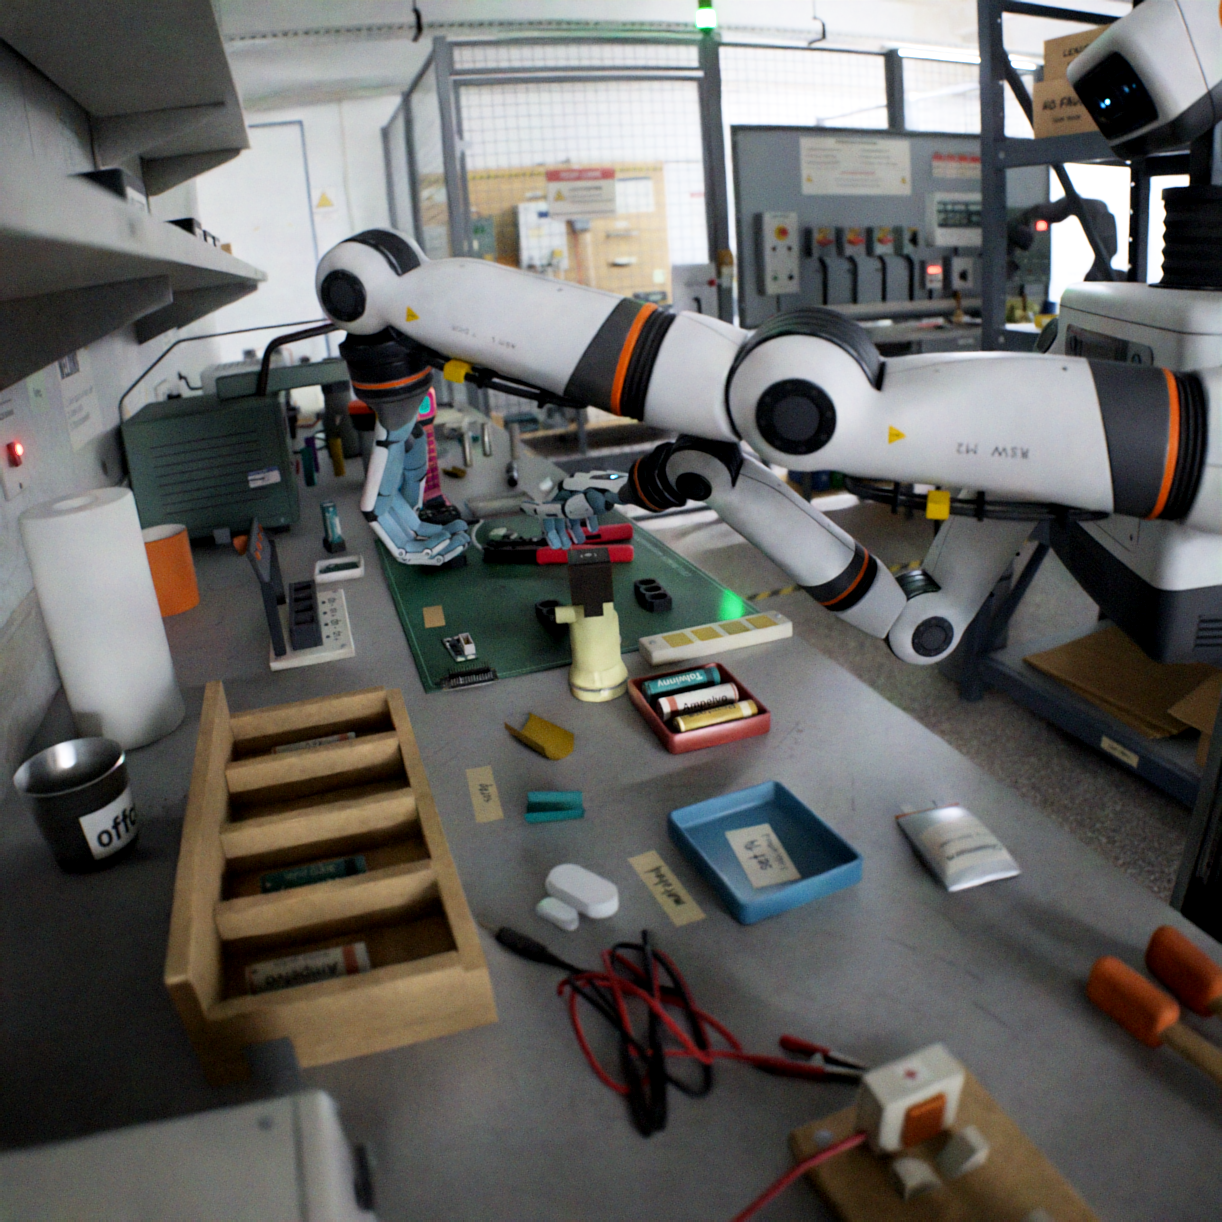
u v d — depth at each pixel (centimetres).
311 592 99.1
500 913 52.5
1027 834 54.6
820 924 49.3
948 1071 33.2
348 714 71.4
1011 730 234.8
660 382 55.3
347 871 52.8
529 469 162.0
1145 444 46.6
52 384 100.5
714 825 58.9
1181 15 51.0
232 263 91.1
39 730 77.8
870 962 46.0
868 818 58.4
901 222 417.9
